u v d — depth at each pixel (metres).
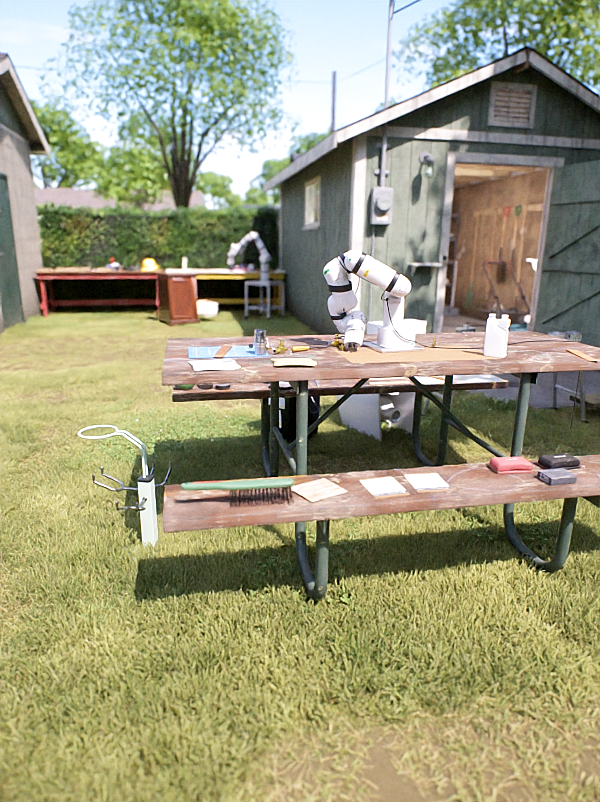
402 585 1.906
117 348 6.261
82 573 1.928
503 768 1.261
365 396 3.313
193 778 1.188
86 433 3.399
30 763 1.235
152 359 5.703
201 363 1.905
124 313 9.049
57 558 2.046
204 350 2.155
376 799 1.188
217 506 1.553
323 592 1.759
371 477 1.760
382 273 2.051
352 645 1.594
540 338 2.737
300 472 1.989
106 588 1.902
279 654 1.563
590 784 1.214
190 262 9.450
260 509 1.538
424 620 1.710
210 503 1.570
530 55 5.124
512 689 1.492
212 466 2.843
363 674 1.494
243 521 1.513
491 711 1.420
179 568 1.969
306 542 2.158
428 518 2.347
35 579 1.927
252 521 1.518
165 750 1.271
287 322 8.267
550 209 5.741
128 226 9.132
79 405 3.985
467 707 1.432
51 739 1.294
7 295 7.201
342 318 2.234
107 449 3.127
